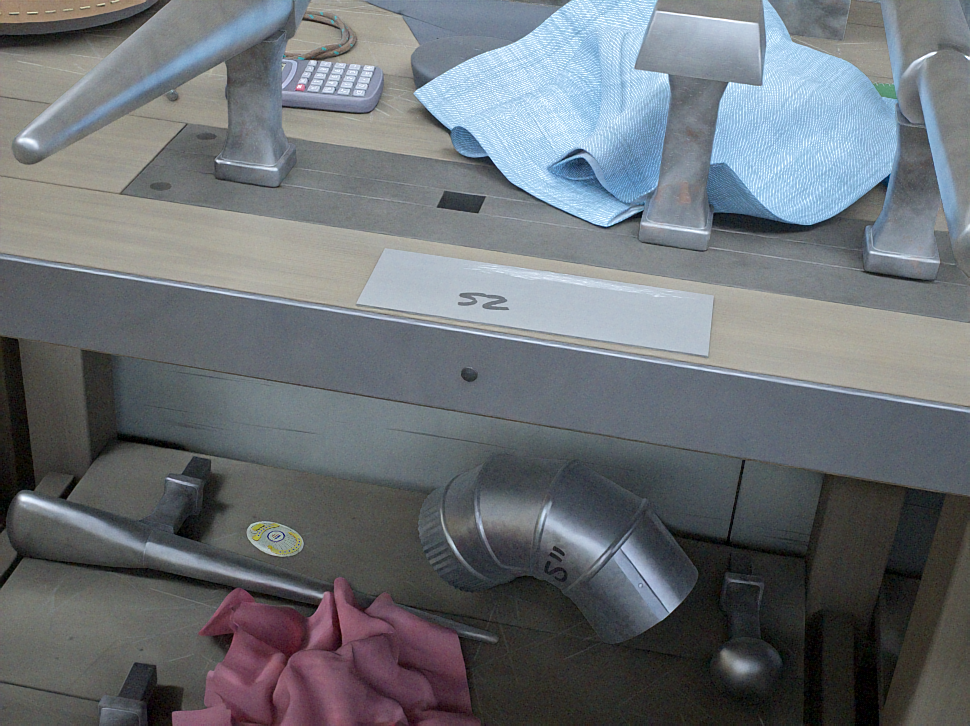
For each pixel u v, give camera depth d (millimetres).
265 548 1687
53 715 1453
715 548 1743
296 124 1049
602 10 1094
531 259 899
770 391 804
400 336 833
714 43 841
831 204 967
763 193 979
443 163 1009
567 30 1097
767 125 978
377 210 942
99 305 863
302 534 1715
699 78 868
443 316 831
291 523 1731
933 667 942
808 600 1698
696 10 846
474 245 910
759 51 839
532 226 937
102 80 703
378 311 834
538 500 1524
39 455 1816
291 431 1872
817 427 810
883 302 882
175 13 787
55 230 891
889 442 805
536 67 1098
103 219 907
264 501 1763
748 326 847
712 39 841
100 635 1552
